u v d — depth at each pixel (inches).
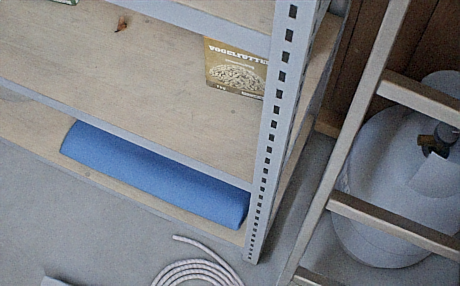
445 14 40.70
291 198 57.71
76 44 41.64
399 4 23.66
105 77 40.40
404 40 45.49
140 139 38.83
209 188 52.42
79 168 54.58
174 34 42.04
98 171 54.47
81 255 54.86
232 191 52.51
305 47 22.16
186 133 38.55
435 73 37.48
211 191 52.21
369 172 42.22
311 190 58.09
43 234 55.69
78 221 56.36
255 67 36.12
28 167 58.80
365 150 43.14
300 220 56.71
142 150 54.90
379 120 44.19
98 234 55.83
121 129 38.76
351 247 49.91
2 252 54.73
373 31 46.34
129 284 53.73
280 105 26.84
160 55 41.23
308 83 40.34
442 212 40.25
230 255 55.13
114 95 39.76
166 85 40.14
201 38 41.90
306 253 55.26
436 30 42.67
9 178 58.22
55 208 56.90
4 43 41.74
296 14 20.64
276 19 21.42
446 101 27.23
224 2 23.40
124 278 53.98
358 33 47.44
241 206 51.53
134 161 53.67
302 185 58.32
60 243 55.33
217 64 37.19
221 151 38.01
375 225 35.44
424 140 39.17
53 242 55.36
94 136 54.94
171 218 53.08
